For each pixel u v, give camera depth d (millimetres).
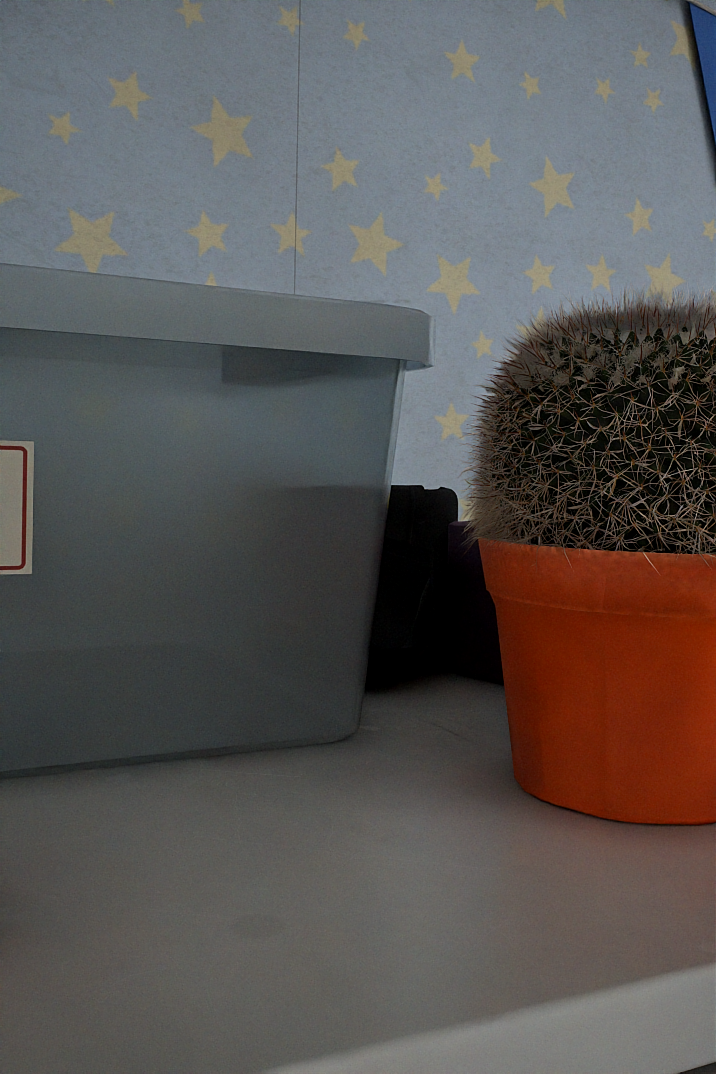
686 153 861
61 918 221
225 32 689
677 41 849
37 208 646
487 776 331
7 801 296
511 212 793
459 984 196
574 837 277
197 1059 170
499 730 390
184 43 678
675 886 246
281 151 711
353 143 733
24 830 273
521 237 798
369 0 731
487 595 476
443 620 488
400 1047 176
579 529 289
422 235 762
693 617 272
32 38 638
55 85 645
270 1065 168
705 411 275
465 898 236
